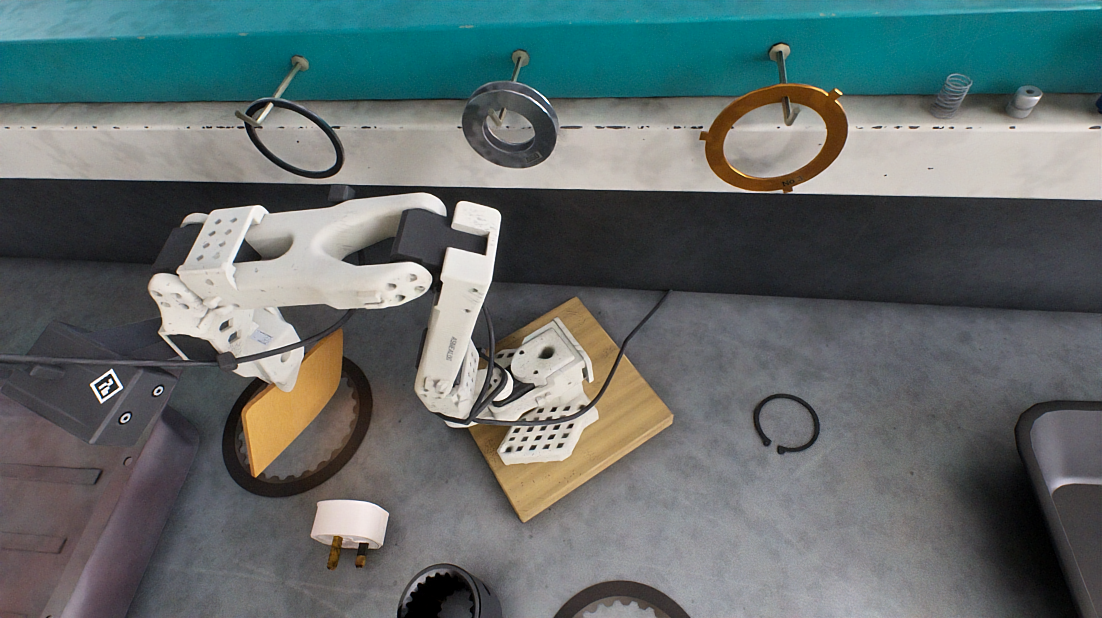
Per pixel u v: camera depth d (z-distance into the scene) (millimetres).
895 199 419
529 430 469
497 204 488
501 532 456
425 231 287
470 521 464
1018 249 443
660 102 380
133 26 410
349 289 278
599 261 535
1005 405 462
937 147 349
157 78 429
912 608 396
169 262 302
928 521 424
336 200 311
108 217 595
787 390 491
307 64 396
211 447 529
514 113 392
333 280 278
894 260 474
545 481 456
